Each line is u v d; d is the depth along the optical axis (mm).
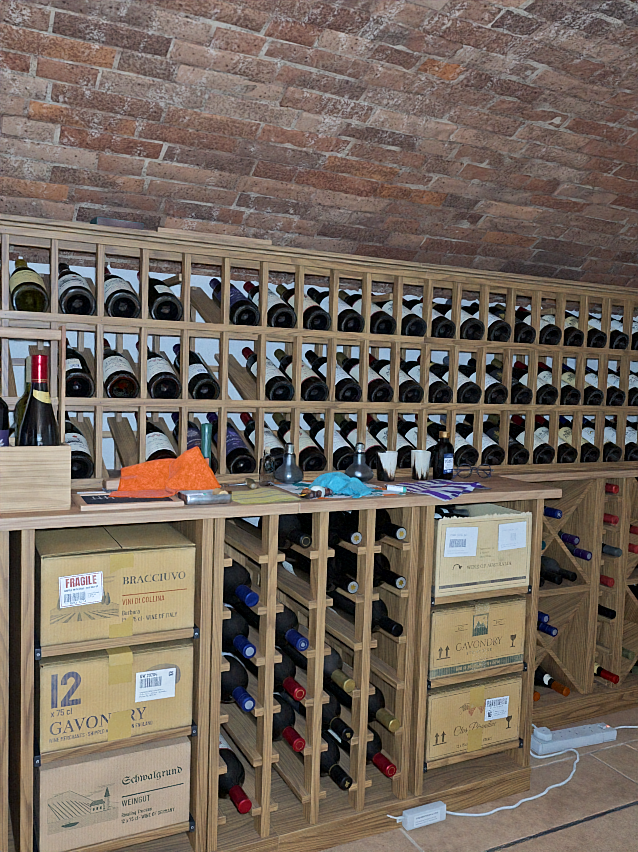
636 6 1471
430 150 1938
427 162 1983
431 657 1902
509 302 2316
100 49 1474
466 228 2298
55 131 1665
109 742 1538
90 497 1591
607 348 2503
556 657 2459
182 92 1613
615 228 2448
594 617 2520
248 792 1767
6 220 1628
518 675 2045
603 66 1677
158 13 1407
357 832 1823
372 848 1798
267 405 1952
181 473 1675
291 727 1746
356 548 1780
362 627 1797
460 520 1900
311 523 1823
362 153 1902
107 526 1726
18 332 1505
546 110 1845
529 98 1777
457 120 1837
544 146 1992
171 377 1819
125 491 1652
